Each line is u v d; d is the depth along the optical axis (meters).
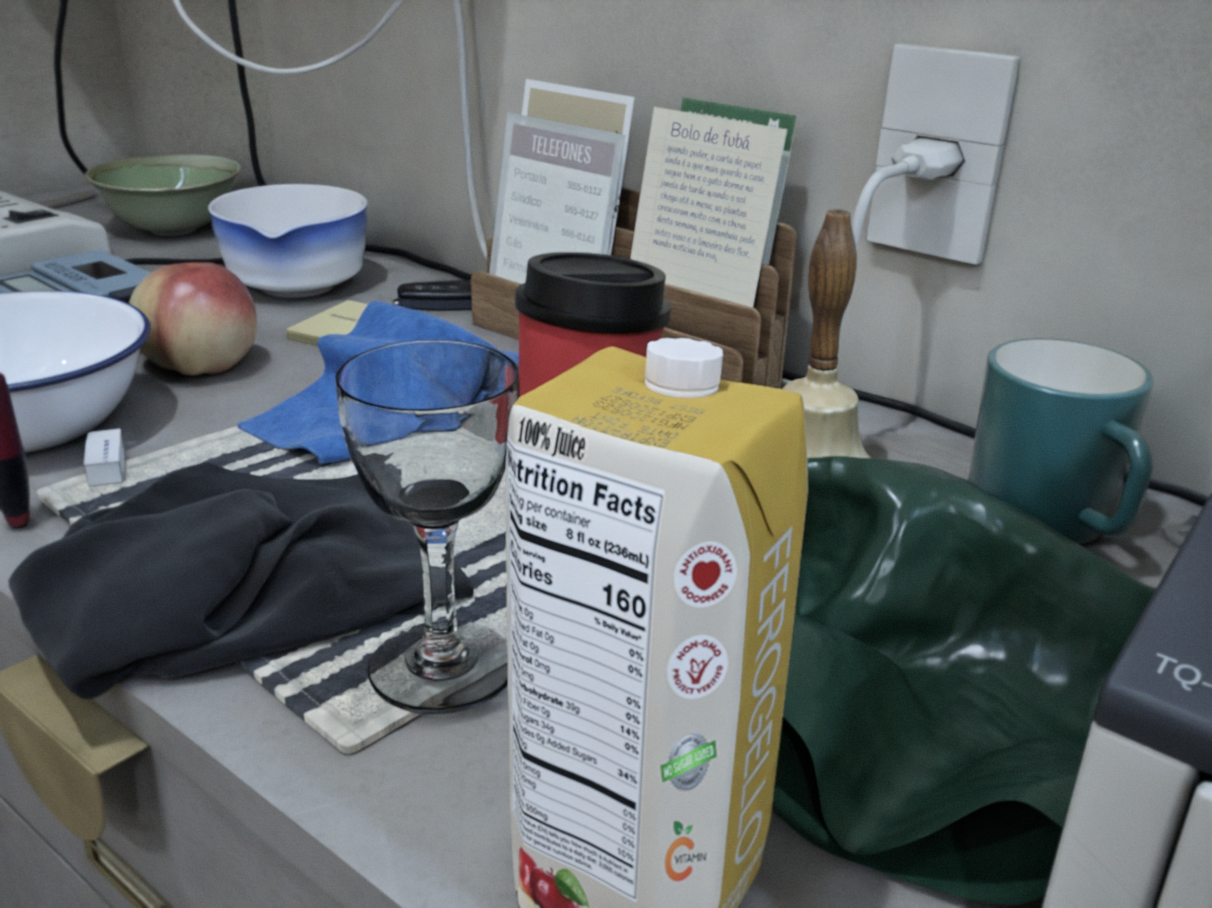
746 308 0.742
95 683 0.486
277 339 0.857
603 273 0.621
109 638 0.486
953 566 0.512
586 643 0.313
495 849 0.415
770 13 0.739
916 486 0.515
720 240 0.760
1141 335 0.657
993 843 0.412
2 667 0.601
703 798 0.323
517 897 0.384
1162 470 0.675
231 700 0.486
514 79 0.899
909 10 0.681
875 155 0.725
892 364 0.767
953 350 0.735
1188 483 0.668
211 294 0.754
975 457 0.629
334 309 0.896
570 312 0.596
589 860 0.348
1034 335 0.697
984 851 0.411
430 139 0.984
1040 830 0.406
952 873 0.405
